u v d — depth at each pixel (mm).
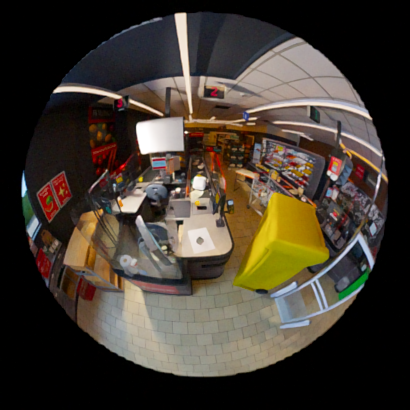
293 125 3777
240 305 1052
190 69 1049
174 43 351
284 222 818
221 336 611
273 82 985
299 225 771
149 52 409
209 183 2545
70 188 1211
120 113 2750
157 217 2686
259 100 2115
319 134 2974
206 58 736
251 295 1174
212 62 839
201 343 504
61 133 611
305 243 597
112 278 997
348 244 287
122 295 955
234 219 2729
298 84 687
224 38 284
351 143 1110
